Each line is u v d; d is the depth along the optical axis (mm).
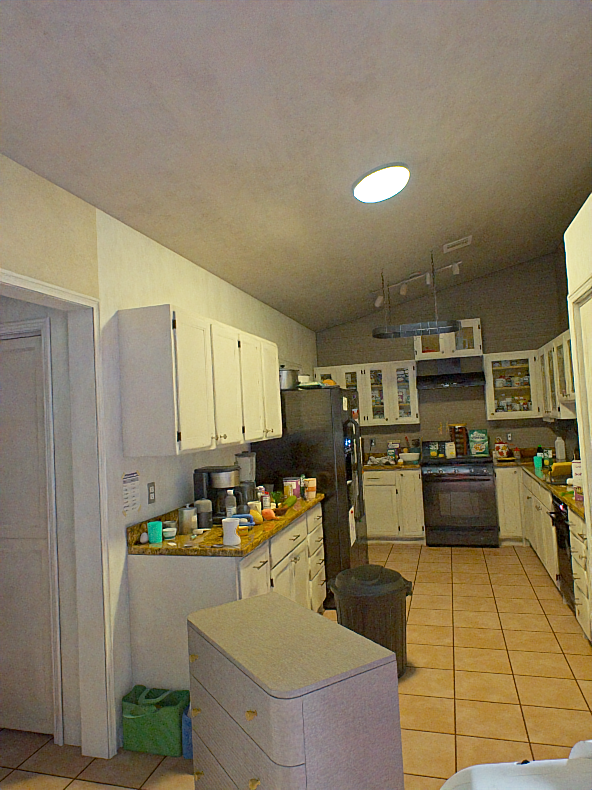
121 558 2655
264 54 1955
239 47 1890
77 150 2191
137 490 2828
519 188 3965
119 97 1967
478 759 2312
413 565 5254
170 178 2576
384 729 1618
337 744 1528
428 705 2755
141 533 2804
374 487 6146
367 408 6488
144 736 2498
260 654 1706
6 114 1898
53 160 2211
